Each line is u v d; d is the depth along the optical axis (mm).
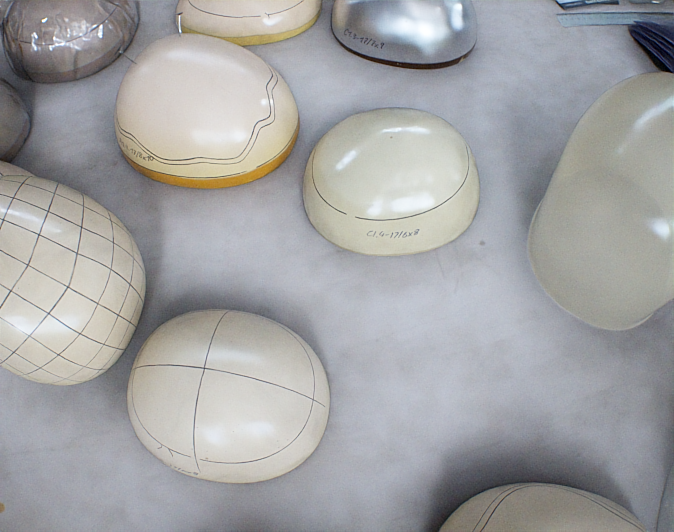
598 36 630
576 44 621
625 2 669
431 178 452
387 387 445
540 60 606
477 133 556
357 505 404
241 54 496
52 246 347
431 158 450
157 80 469
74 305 351
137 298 408
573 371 446
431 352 457
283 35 614
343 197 465
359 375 450
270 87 500
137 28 644
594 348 454
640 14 656
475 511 353
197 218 517
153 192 531
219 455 368
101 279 366
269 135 504
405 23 552
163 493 408
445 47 570
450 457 419
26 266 336
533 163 539
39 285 339
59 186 392
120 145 524
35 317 340
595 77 596
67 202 376
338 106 573
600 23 642
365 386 446
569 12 650
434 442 425
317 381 407
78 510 399
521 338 460
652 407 427
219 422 359
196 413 359
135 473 415
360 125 469
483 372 448
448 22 553
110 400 442
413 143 449
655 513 386
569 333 461
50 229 351
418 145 450
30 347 349
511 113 568
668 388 434
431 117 473
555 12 649
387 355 457
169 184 535
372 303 477
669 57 576
